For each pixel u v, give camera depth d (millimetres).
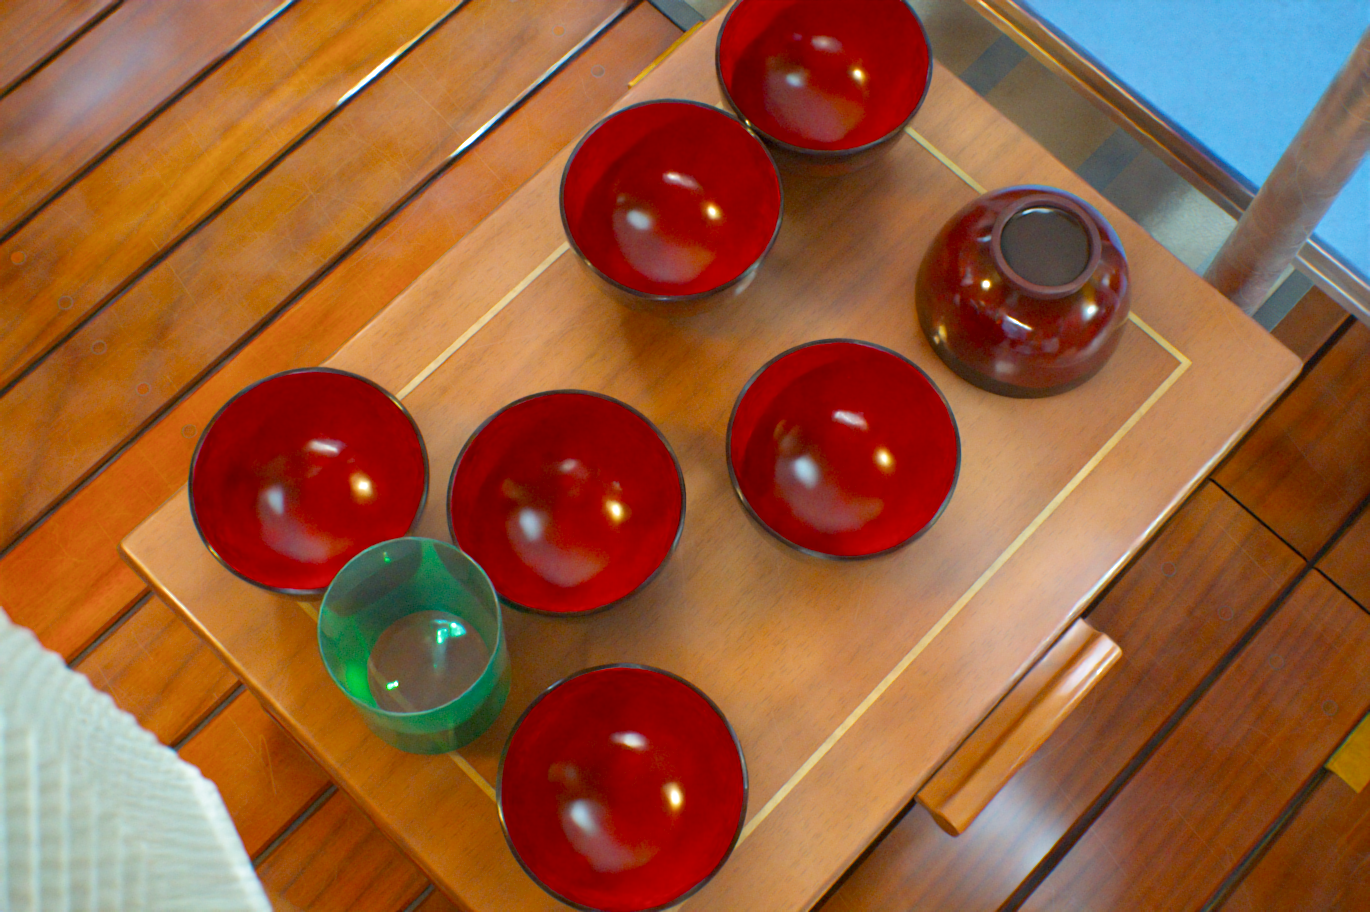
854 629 994
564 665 983
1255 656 1485
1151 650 1485
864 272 1066
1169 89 1392
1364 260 1348
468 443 946
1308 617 1497
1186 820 1439
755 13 1063
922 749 972
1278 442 1549
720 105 1100
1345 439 1551
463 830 952
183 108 1627
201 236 1586
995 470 1027
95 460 1514
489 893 941
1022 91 1651
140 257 1577
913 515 986
